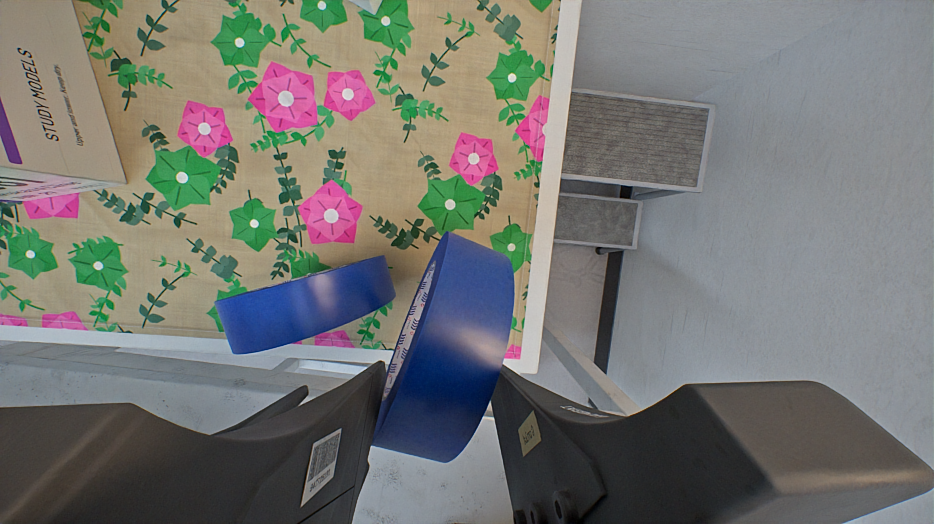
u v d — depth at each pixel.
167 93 0.263
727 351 0.677
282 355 0.291
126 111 0.263
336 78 0.269
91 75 0.255
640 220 0.966
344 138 0.274
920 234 0.414
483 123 0.279
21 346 0.342
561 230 0.952
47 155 0.217
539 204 0.291
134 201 0.270
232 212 0.275
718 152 0.748
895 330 0.429
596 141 0.704
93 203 0.268
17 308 0.273
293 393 0.130
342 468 0.082
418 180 0.281
